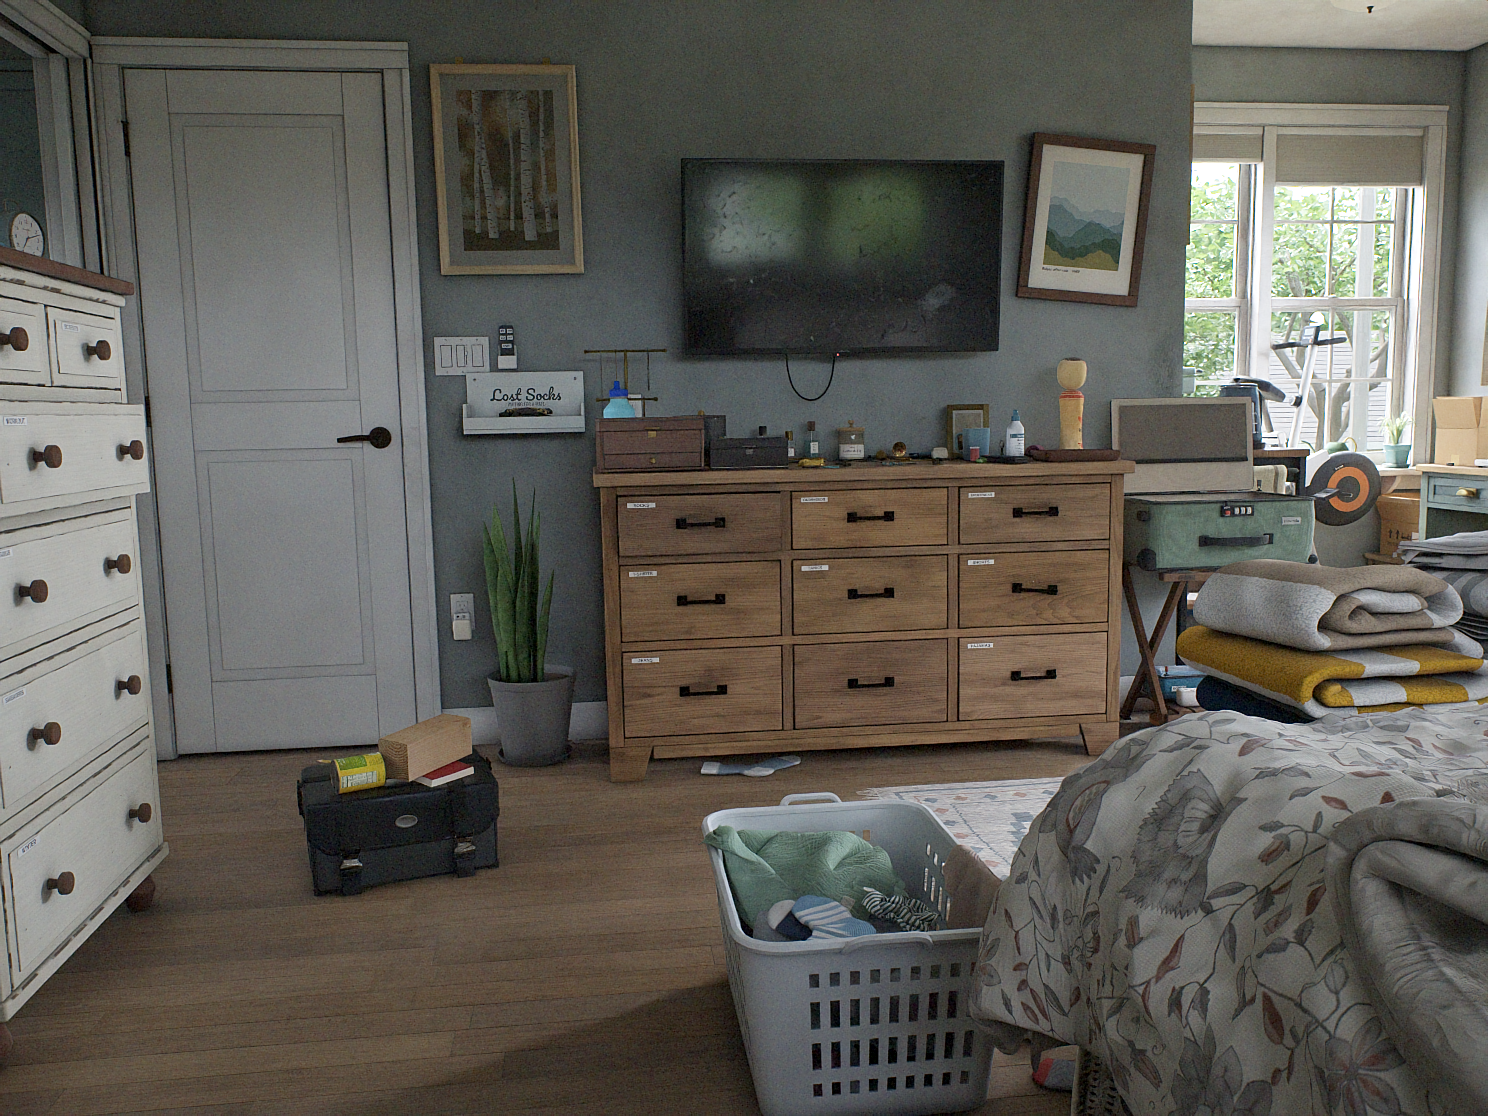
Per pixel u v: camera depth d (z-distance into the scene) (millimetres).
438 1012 2058
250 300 3513
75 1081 1863
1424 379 5634
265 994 2134
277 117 3465
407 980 2177
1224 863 953
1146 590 3972
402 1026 2013
